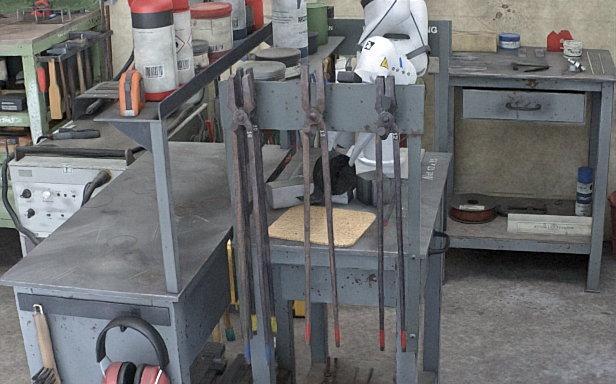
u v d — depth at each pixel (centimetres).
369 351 318.4
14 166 306.6
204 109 362.7
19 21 388.2
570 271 368.9
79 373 194.6
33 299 183.4
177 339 179.5
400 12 214.6
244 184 188.2
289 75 200.9
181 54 181.5
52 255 192.5
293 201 214.8
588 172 360.6
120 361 190.7
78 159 306.9
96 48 407.3
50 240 200.0
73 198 305.5
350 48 245.6
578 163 385.7
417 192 184.4
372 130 181.1
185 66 182.7
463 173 398.9
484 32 367.1
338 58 363.6
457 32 367.8
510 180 395.2
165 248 171.6
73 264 188.0
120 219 210.1
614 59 366.6
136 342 188.0
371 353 317.1
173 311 177.1
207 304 214.9
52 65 349.4
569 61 345.0
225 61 195.7
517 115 334.0
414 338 196.0
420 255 190.1
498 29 373.4
